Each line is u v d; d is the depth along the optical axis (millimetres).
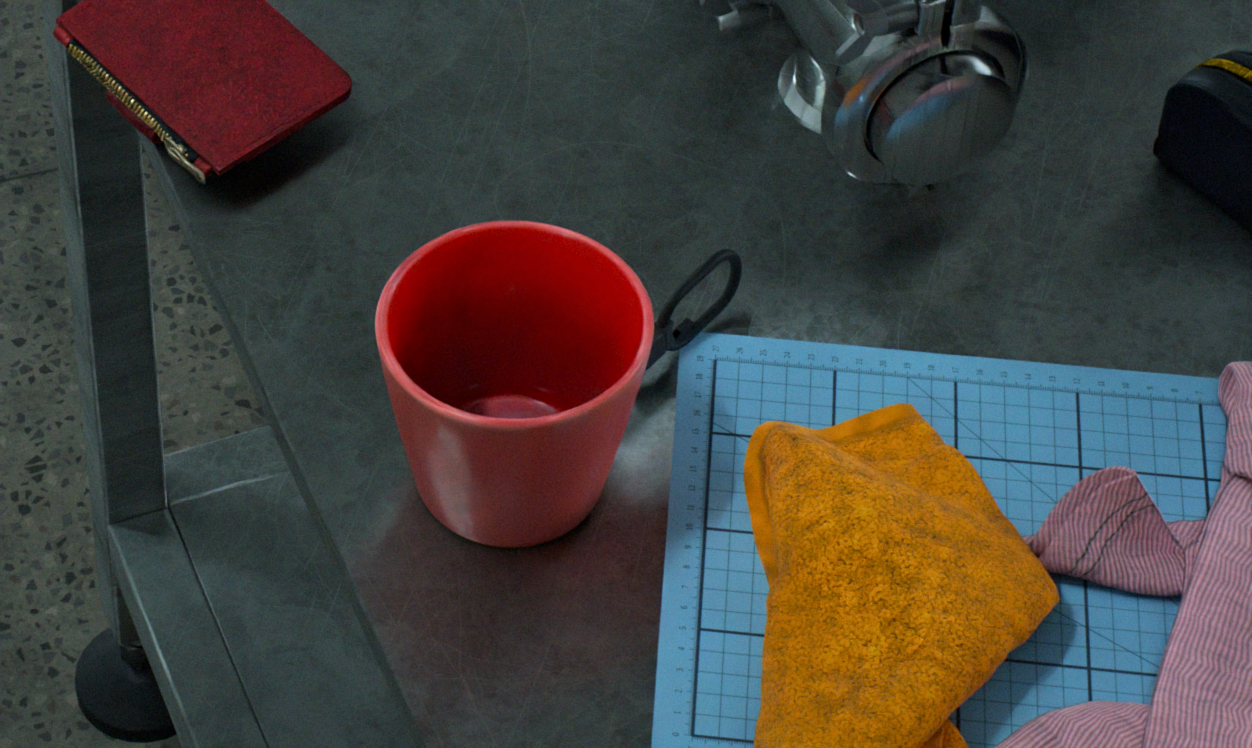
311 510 1357
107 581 2058
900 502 1281
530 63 1530
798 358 1393
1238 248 1435
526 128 1499
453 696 1277
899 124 1401
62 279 2418
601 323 1327
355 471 1359
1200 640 1264
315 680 1915
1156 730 1230
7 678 2165
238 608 1953
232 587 1964
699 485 1346
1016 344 1399
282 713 1899
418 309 1324
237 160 1467
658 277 1432
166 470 2030
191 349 2366
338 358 1403
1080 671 1275
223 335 2375
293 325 1417
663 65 1527
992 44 1410
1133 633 1287
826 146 1486
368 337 1411
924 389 1379
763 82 1517
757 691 1272
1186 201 1456
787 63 1520
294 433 1374
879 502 1280
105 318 1879
